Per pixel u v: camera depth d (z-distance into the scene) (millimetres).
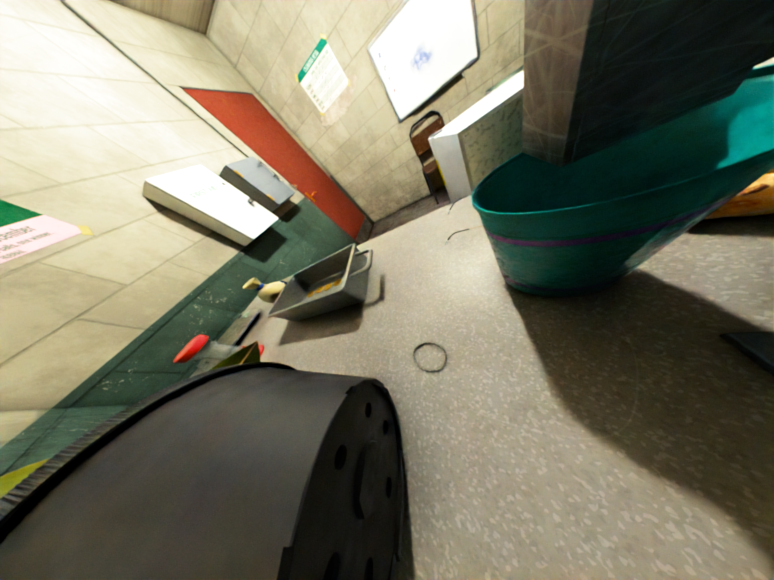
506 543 75
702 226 106
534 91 58
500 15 1225
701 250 100
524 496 80
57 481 63
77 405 548
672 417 73
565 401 92
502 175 103
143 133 887
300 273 372
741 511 57
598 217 58
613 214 56
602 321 104
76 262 624
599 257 76
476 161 789
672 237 67
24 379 500
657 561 59
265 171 1285
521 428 94
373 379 112
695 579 55
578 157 57
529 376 105
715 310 84
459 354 135
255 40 1396
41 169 625
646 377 83
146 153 872
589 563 64
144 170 846
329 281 364
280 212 1438
